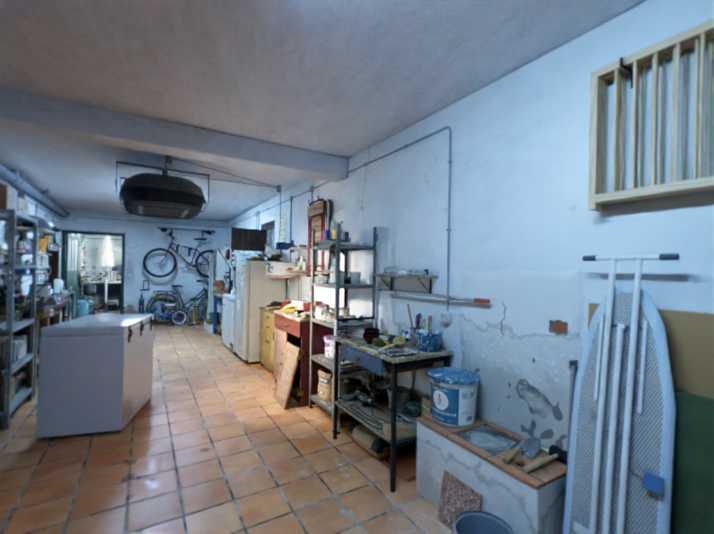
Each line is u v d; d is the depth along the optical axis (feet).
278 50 6.260
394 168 9.908
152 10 5.359
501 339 6.807
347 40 5.955
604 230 5.375
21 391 11.249
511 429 6.594
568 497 4.999
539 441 5.924
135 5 5.268
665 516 4.146
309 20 5.497
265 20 5.516
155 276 25.958
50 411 9.010
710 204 4.399
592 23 5.481
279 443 8.930
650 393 4.437
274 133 10.067
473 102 7.564
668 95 4.772
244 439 9.114
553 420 5.934
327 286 10.286
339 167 12.007
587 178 5.595
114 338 9.357
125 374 9.545
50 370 9.012
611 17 5.353
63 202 22.031
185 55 6.463
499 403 6.823
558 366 5.876
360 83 7.307
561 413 5.827
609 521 4.498
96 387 9.253
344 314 10.637
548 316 6.032
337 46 6.118
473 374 7.105
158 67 6.868
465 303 7.585
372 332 8.684
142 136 9.099
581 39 5.729
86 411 9.198
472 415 6.763
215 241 29.157
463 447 6.086
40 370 8.962
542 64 6.273
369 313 10.853
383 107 8.353
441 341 8.223
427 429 6.845
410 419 8.123
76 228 24.590
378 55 6.352
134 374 10.205
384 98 7.919
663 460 4.235
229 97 8.007
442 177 8.300
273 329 14.213
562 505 5.257
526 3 5.092
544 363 6.078
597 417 4.772
